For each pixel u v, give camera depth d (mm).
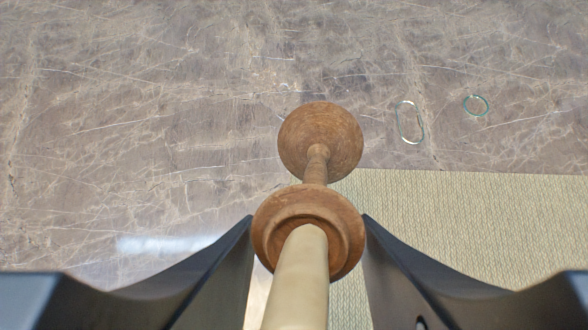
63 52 472
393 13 501
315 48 478
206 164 414
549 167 416
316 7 504
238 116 438
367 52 476
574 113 443
